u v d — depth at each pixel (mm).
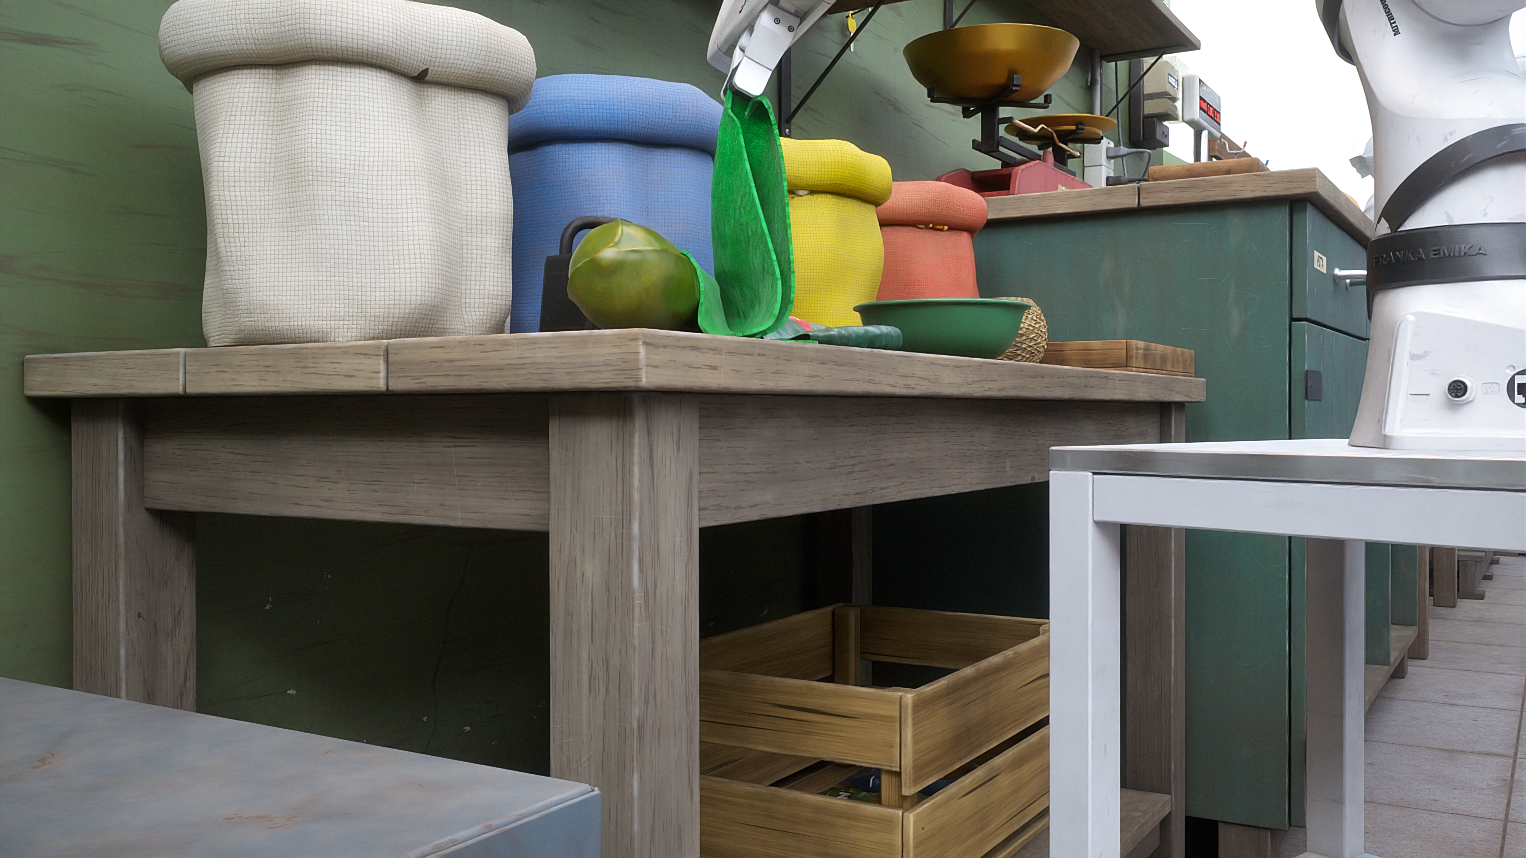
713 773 1358
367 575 1108
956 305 1047
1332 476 750
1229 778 1579
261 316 799
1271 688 1553
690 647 666
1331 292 1691
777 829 1149
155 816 418
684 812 662
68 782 457
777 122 1681
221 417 807
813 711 1129
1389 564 2443
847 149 1263
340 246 792
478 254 850
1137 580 1509
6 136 850
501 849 410
